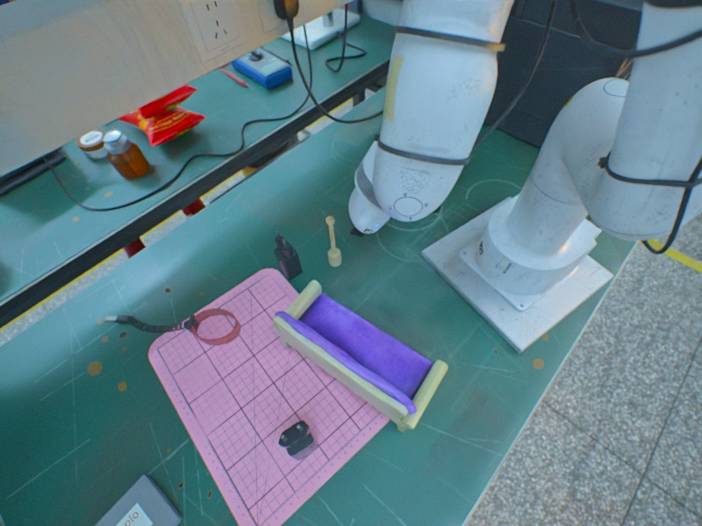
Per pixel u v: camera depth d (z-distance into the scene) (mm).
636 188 250
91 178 761
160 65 485
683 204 241
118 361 505
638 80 199
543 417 1166
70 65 415
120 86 464
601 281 536
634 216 272
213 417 457
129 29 438
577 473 1077
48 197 734
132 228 702
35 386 489
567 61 586
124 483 422
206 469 427
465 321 521
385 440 438
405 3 264
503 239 491
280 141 899
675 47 172
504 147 728
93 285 576
